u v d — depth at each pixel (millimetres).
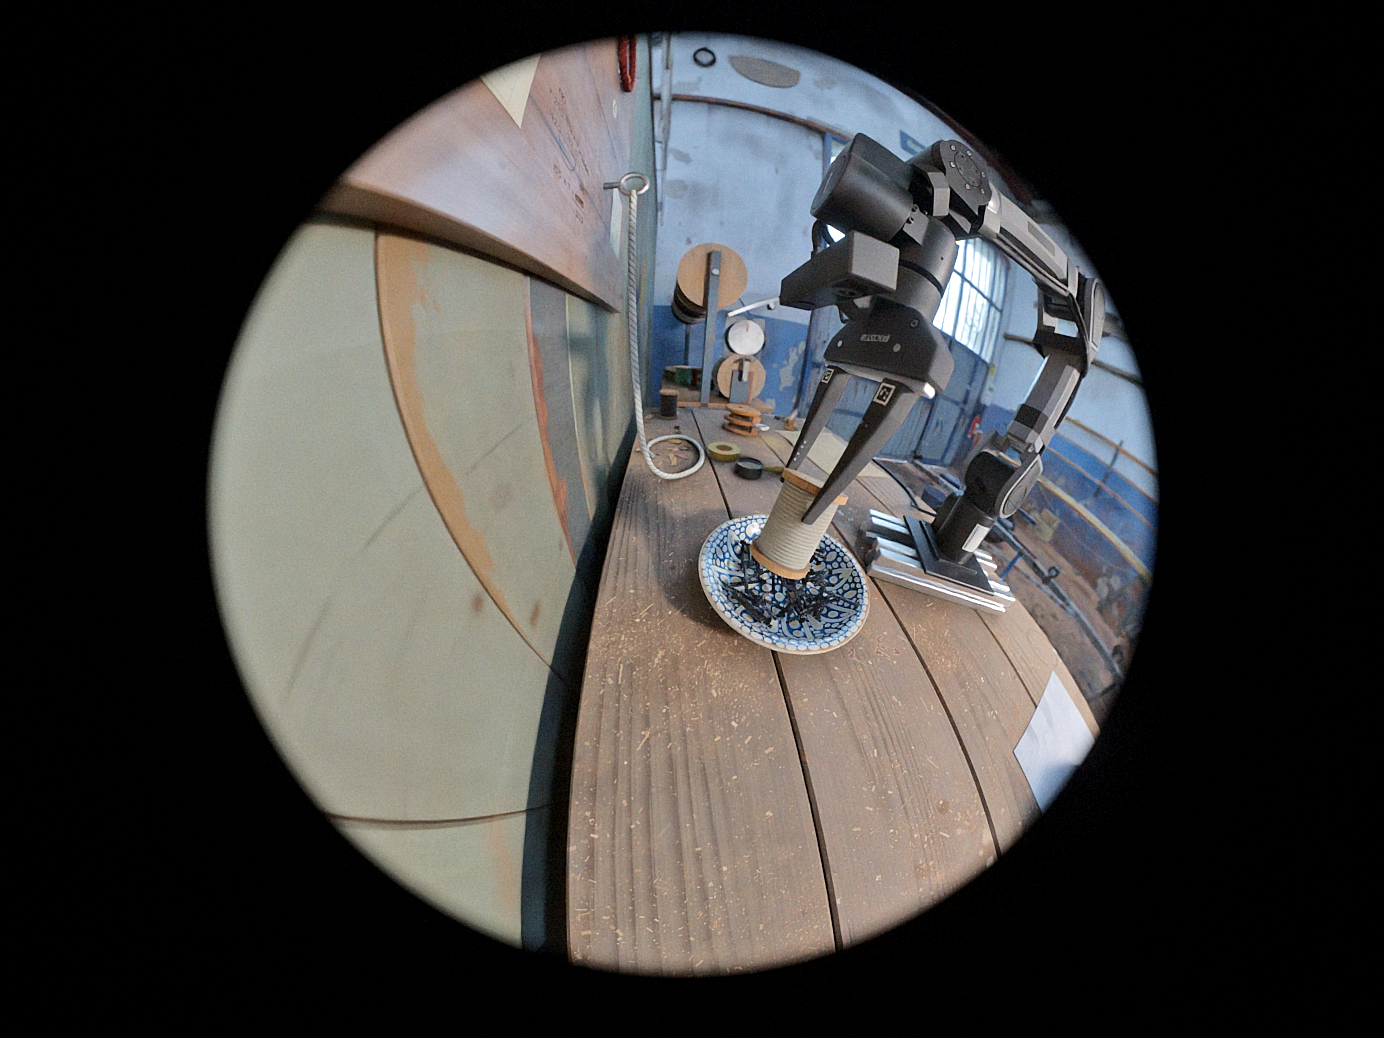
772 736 148
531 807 102
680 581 281
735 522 326
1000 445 179
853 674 184
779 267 1872
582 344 293
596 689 176
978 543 210
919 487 2519
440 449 94
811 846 70
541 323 176
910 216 64
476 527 125
